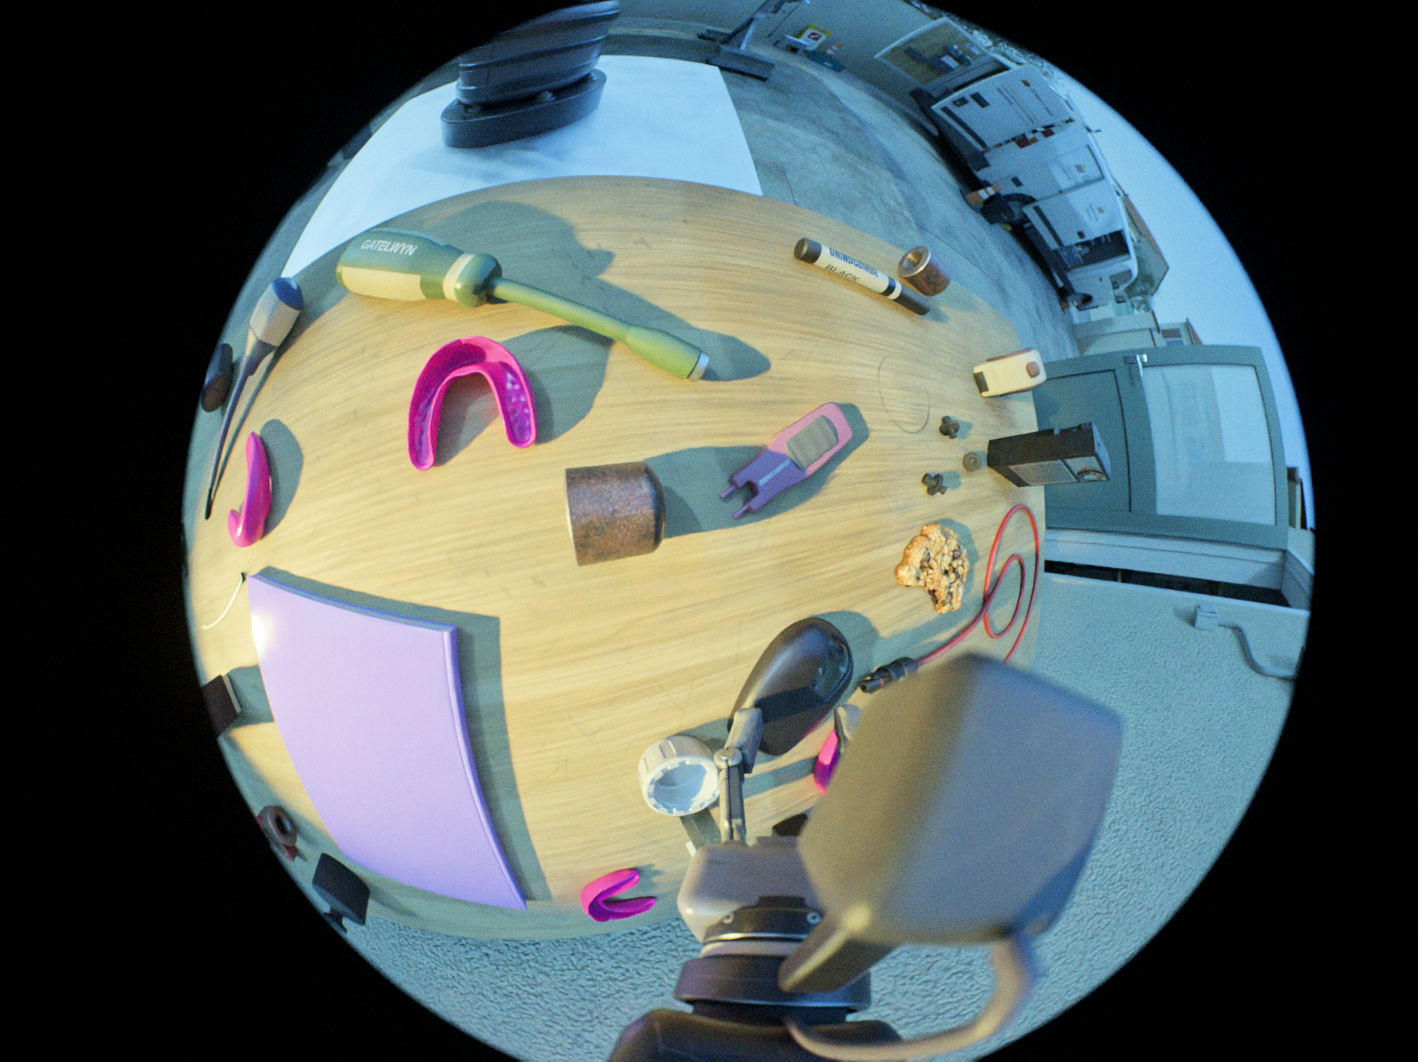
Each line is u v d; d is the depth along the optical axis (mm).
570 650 143
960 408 265
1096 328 3321
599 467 118
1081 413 1242
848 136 1130
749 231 163
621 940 158
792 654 180
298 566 67
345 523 85
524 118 92
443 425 108
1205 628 258
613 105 148
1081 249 2018
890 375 220
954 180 1791
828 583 205
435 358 90
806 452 181
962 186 1867
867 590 220
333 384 70
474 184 120
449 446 111
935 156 1683
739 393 171
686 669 169
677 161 203
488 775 121
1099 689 346
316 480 72
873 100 1302
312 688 62
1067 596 708
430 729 101
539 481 132
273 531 53
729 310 164
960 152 1462
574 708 144
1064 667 446
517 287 101
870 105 1269
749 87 789
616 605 152
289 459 58
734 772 118
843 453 203
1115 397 1016
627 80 135
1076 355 3594
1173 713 188
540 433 130
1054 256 2364
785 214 173
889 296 208
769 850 71
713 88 190
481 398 116
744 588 180
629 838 157
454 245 89
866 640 224
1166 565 857
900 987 84
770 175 935
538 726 135
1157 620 407
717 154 219
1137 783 149
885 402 218
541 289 108
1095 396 1133
